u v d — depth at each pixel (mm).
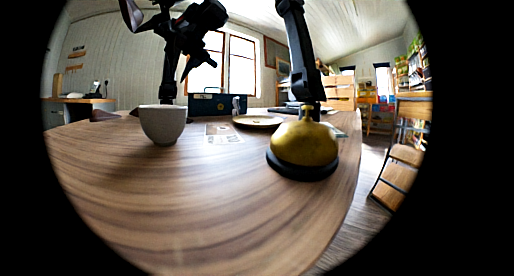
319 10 1033
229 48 1459
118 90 749
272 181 72
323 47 2003
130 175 52
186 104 1139
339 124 217
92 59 505
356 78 1986
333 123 236
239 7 1179
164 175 68
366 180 426
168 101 421
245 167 95
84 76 452
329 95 595
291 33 240
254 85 1670
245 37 1563
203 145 144
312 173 61
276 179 73
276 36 1818
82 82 437
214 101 413
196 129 222
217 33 1388
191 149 128
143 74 897
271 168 91
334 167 59
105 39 576
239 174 84
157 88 981
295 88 249
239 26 1454
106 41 594
